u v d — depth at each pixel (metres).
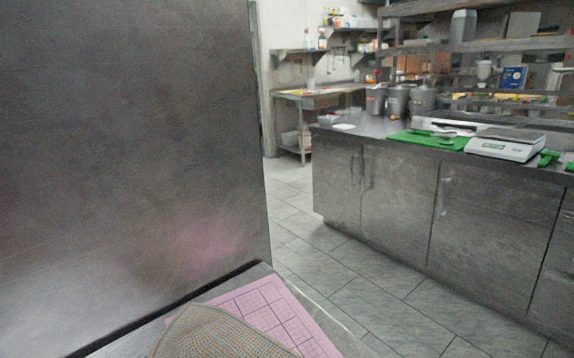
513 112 1.907
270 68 3.872
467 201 1.446
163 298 0.541
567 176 1.120
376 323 1.550
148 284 0.515
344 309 1.647
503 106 1.877
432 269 1.705
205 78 0.489
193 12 0.452
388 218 1.851
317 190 2.318
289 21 3.878
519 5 5.963
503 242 1.370
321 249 2.171
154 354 0.459
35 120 0.367
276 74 3.954
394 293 1.737
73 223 0.420
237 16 0.497
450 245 1.578
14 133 0.358
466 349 1.390
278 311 0.525
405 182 1.686
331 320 0.504
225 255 0.606
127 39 0.407
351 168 1.899
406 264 1.954
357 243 2.217
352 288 1.792
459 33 1.985
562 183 1.137
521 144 1.280
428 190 1.590
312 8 4.060
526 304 1.366
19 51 0.343
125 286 0.491
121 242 0.469
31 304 0.413
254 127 0.574
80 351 0.471
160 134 0.466
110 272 0.470
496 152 1.293
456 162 1.424
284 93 3.761
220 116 0.523
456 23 1.982
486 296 1.502
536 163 1.231
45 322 0.429
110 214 0.448
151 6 0.415
